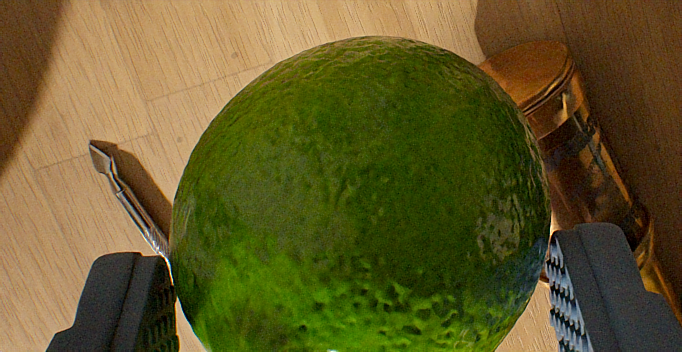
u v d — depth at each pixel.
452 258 0.152
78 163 0.352
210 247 0.152
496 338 0.164
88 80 0.344
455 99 0.163
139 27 0.339
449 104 0.161
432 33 0.348
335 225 0.147
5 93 0.343
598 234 0.172
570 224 0.330
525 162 0.167
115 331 0.151
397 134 0.154
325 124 0.153
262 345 0.148
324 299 0.147
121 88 0.345
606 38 0.353
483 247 0.155
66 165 0.352
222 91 0.348
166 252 0.359
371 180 0.149
